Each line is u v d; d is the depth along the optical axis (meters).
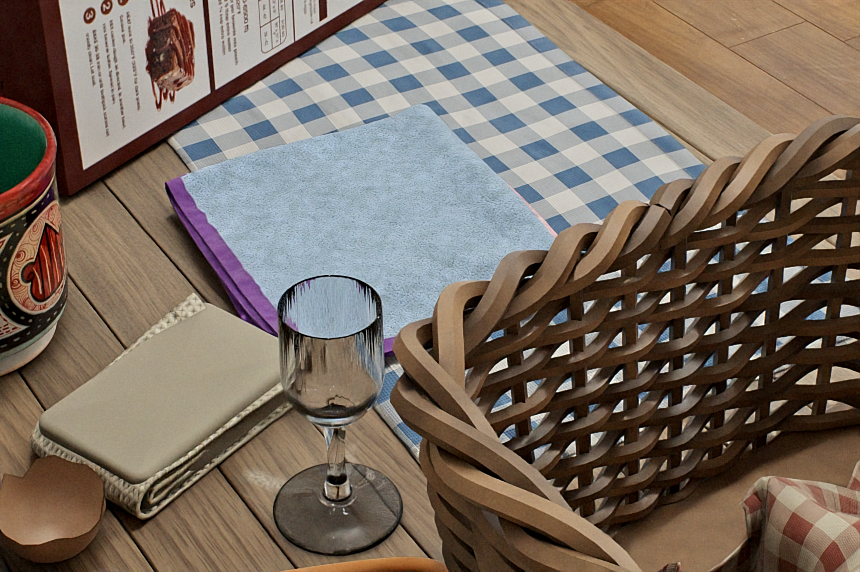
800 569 0.558
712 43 2.772
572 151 0.834
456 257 0.736
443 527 0.517
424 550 0.619
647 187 0.807
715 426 0.632
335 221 0.757
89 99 0.784
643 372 0.591
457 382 0.496
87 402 0.654
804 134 0.593
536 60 0.906
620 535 0.614
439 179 0.782
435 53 0.914
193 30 0.828
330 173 0.788
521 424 0.560
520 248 0.742
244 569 0.610
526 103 0.871
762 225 0.601
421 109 0.825
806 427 0.657
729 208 0.573
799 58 2.732
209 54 0.846
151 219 0.790
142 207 0.798
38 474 0.622
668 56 2.736
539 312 0.548
